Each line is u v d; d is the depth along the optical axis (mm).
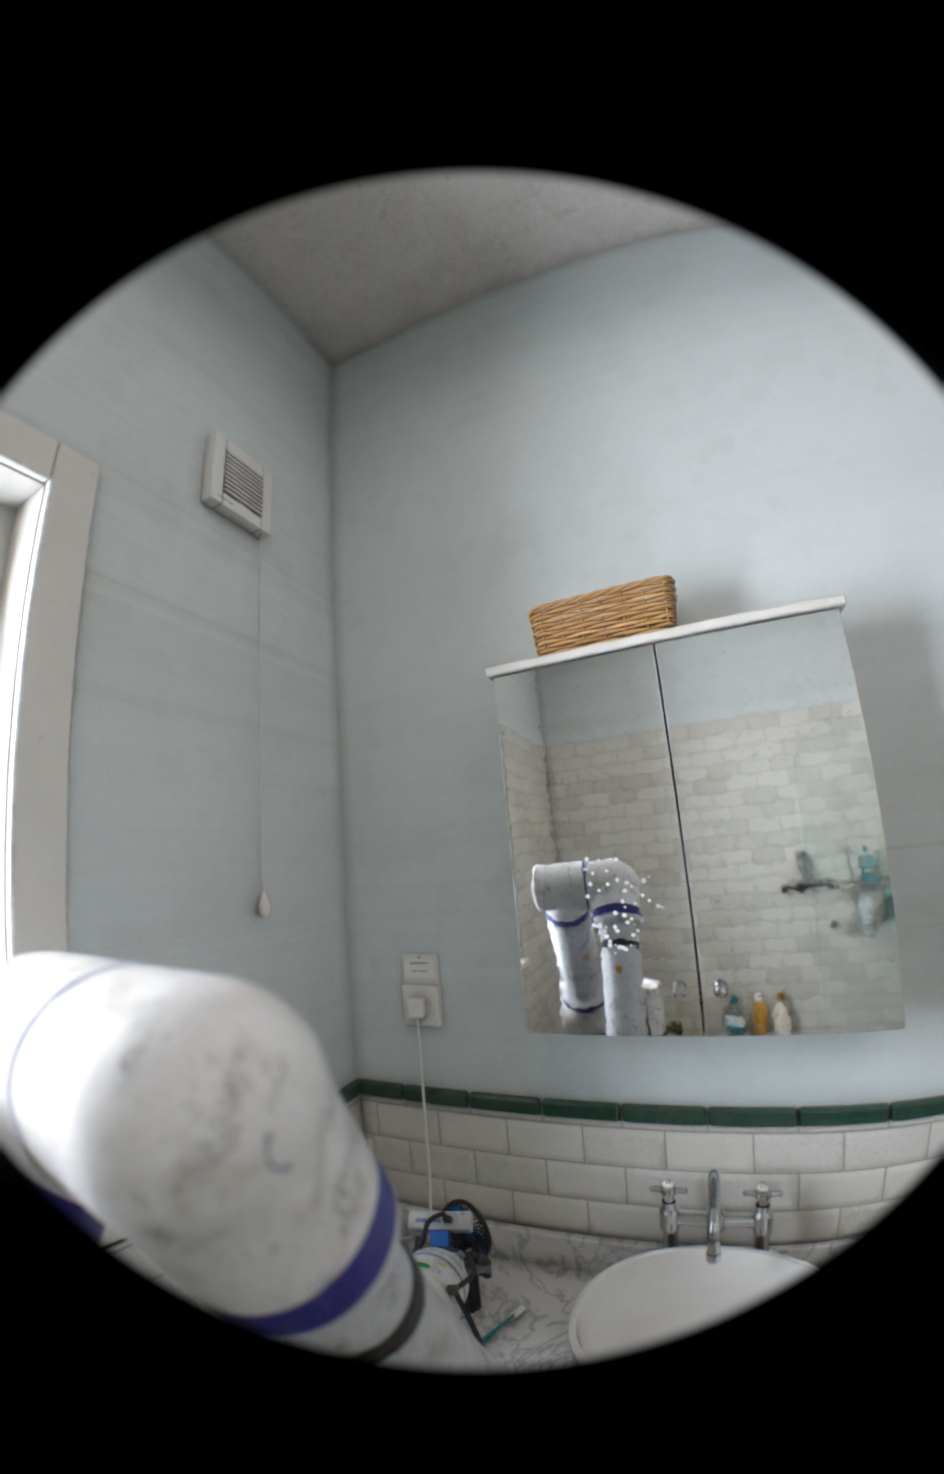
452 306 1277
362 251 1093
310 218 977
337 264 1120
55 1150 184
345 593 1292
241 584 1019
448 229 1056
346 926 1178
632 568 1017
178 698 852
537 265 1169
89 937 659
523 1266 894
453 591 1170
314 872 1106
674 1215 762
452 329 1269
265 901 936
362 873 1180
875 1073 759
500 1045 1012
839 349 890
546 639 930
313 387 1330
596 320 1109
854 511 865
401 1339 249
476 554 1158
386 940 1137
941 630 793
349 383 1387
